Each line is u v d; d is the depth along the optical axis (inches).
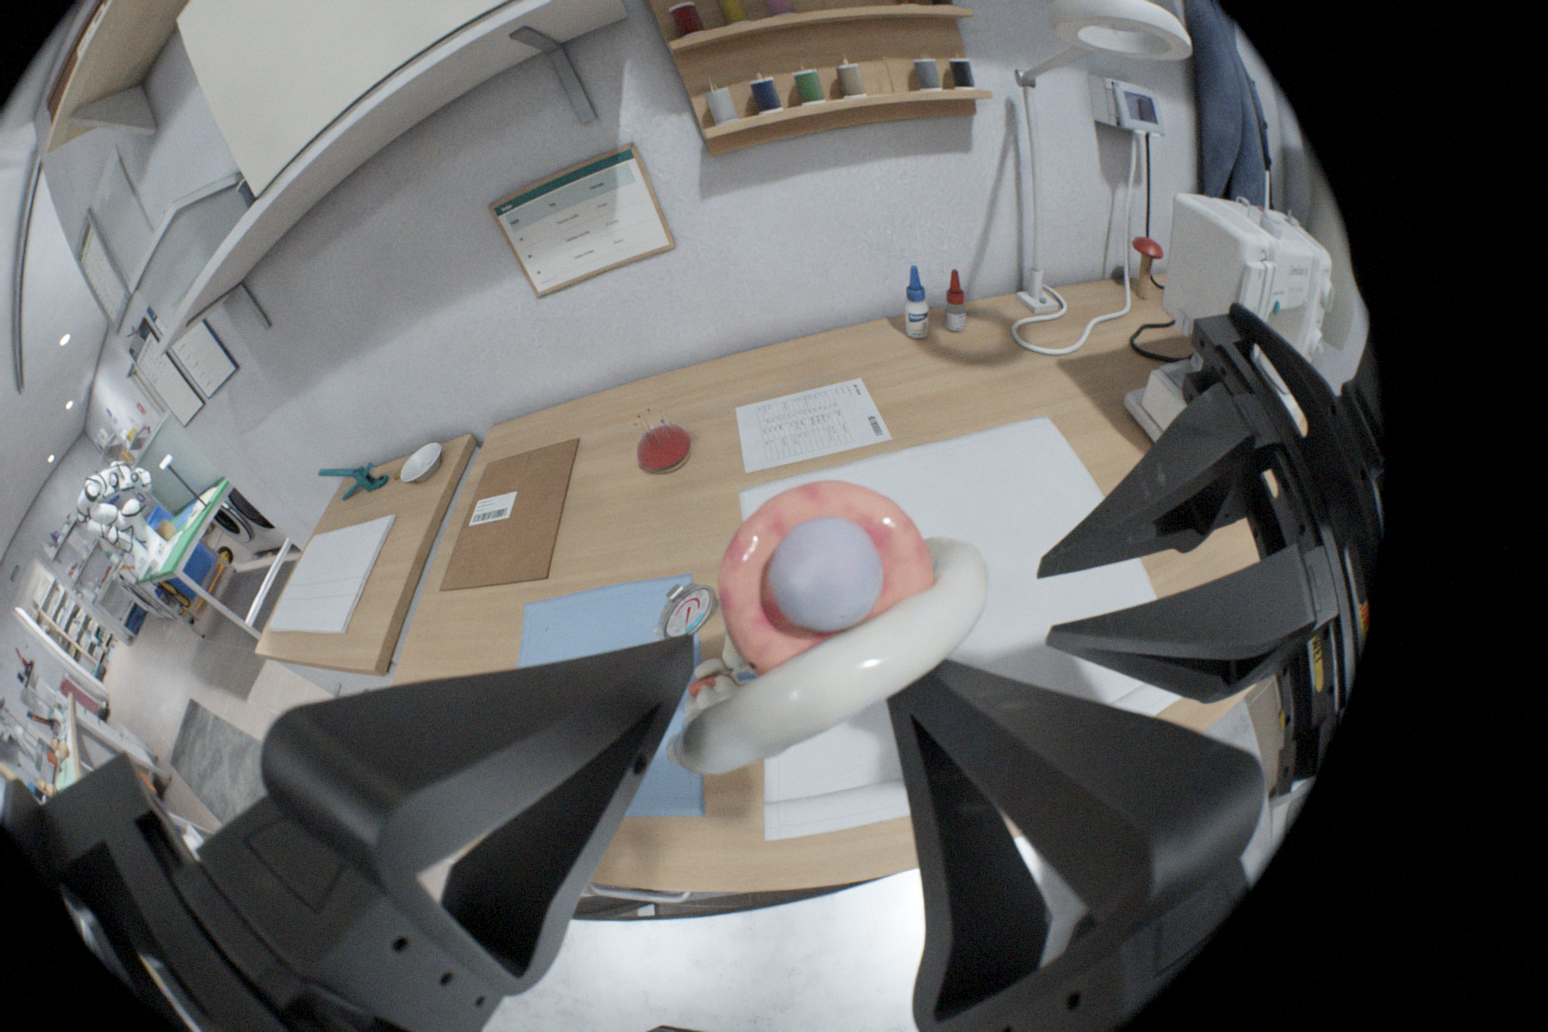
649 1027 7.25
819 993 6.96
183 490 81.56
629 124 18.73
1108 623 2.40
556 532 22.23
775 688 2.26
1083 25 3.69
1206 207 4.48
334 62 9.72
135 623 126.23
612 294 25.80
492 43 11.51
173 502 86.54
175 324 17.63
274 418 33.66
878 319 25.51
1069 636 2.74
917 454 17.51
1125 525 2.71
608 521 21.67
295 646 23.57
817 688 2.12
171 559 56.99
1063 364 17.01
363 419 33.46
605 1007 8.24
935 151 17.53
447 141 19.00
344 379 30.57
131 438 107.69
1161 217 14.36
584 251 23.69
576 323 27.26
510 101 17.67
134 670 100.51
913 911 8.21
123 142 11.46
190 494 82.45
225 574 111.17
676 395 27.03
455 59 11.40
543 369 29.76
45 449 69.19
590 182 20.84
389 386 31.03
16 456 41.78
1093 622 2.54
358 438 35.03
